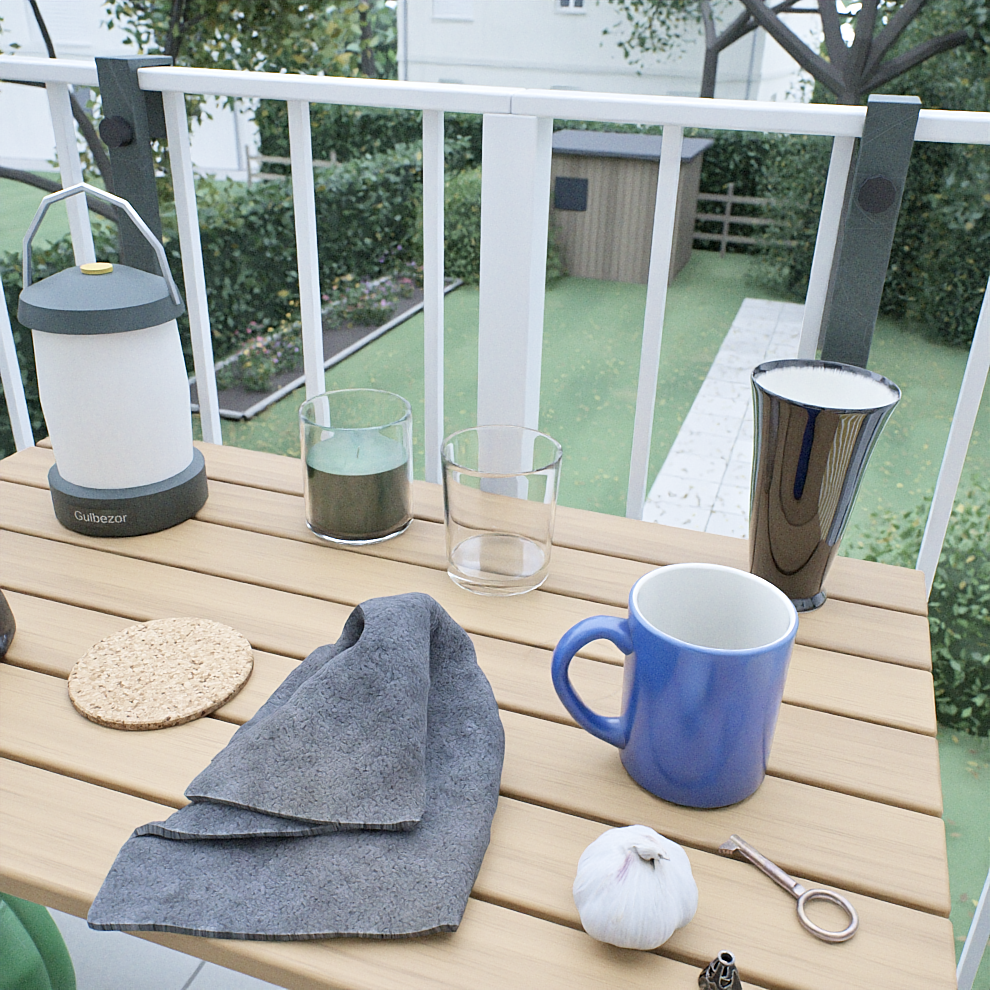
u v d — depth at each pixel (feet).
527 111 2.218
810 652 1.989
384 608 1.621
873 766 1.695
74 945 4.161
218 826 1.468
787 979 1.321
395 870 1.410
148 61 2.525
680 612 1.697
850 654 2.005
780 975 1.325
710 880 1.463
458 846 1.439
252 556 2.265
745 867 1.488
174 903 1.378
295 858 1.444
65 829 1.519
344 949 1.341
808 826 1.566
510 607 2.104
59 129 2.690
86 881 1.432
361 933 1.337
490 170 2.301
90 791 1.591
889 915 1.418
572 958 1.338
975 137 1.959
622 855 1.323
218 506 2.481
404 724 1.520
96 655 1.881
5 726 1.725
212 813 1.484
